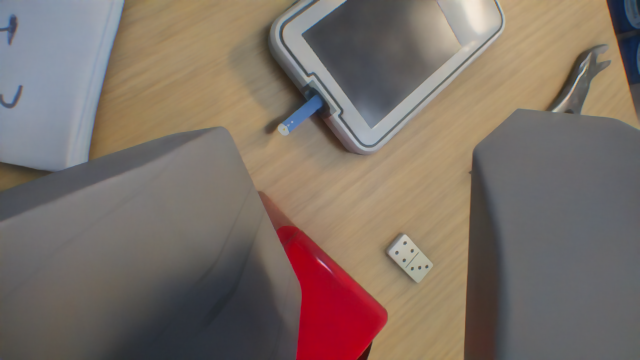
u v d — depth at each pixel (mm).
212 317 60
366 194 277
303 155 250
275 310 82
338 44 226
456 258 328
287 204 249
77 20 176
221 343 62
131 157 52
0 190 179
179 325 53
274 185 243
